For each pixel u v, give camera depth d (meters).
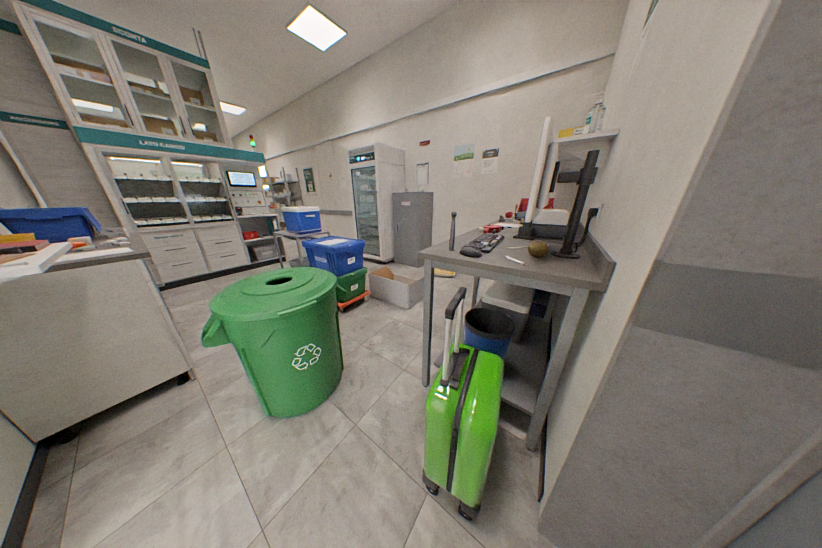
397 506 0.786
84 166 2.357
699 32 0.431
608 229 0.750
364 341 1.699
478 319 1.257
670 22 0.620
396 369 1.415
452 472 0.686
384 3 2.454
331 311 1.099
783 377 0.321
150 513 0.779
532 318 1.637
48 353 0.917
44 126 2.136
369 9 2.529
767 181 0.283
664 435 0.431
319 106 4.360
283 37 2.941
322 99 4.249
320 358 1.087
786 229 0.284
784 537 0.341
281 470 0.896
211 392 1.268
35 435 0.930
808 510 0.322
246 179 3.436
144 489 0.844
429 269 0.991
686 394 0.393
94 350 1.014
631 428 0.462
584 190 0.792
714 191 0.310
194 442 1.006
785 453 0.341
